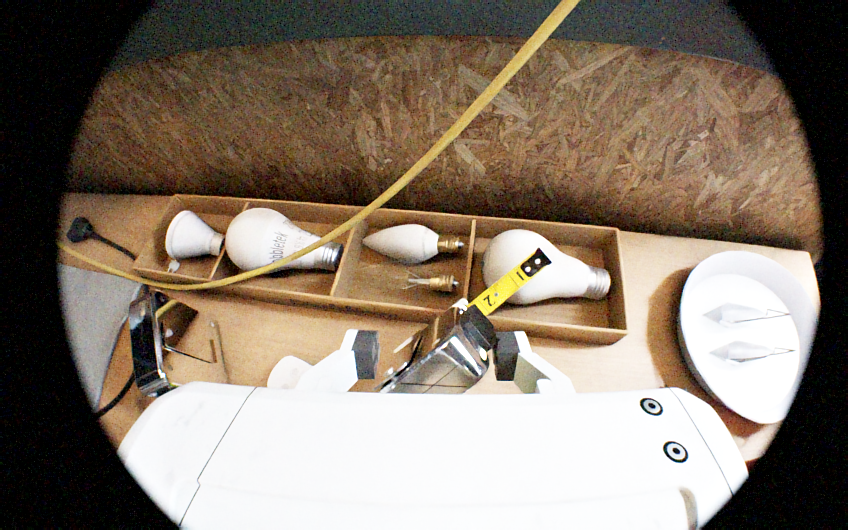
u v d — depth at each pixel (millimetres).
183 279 280
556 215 321
